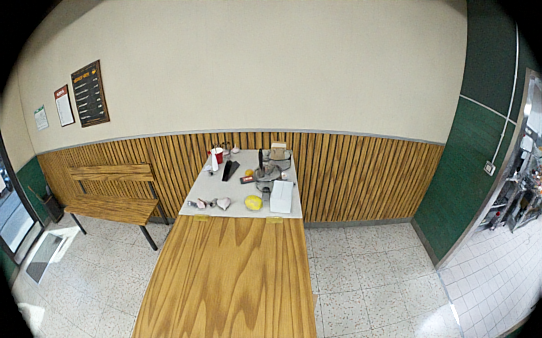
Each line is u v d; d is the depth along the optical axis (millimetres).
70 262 1371
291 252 803
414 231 2040
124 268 1535
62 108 1180
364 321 1254
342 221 2100
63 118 1247
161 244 1867
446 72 1130
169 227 2081
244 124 1486
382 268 1674
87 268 1397
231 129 1501
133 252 1721
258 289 658
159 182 1785
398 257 1760
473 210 1151
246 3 959
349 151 1614
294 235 880
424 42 1020
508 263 1252
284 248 820
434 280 1449
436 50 1036
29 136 1269
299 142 1583
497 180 879
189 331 495
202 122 1465
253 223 938
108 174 1650
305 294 642
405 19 938
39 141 1357
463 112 1216
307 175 1752
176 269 698
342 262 1773
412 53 1096
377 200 1935
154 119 1422
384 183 1822
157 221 2118
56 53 816
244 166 1373
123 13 843
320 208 1981
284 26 1067
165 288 619
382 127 1484
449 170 1497
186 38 1076
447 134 1474
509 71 549
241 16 1016
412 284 1470
